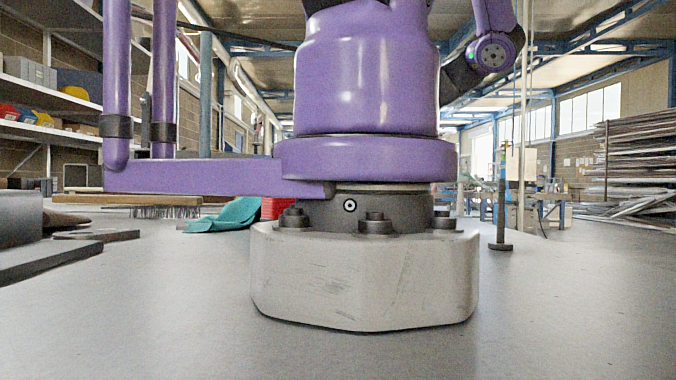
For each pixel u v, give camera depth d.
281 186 0.269
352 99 0.252
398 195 0.258
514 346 0.213
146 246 0.504
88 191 1.224
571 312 0.271
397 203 0.257
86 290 0.305
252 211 0.711
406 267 0.230
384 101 0.252
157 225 0.728
